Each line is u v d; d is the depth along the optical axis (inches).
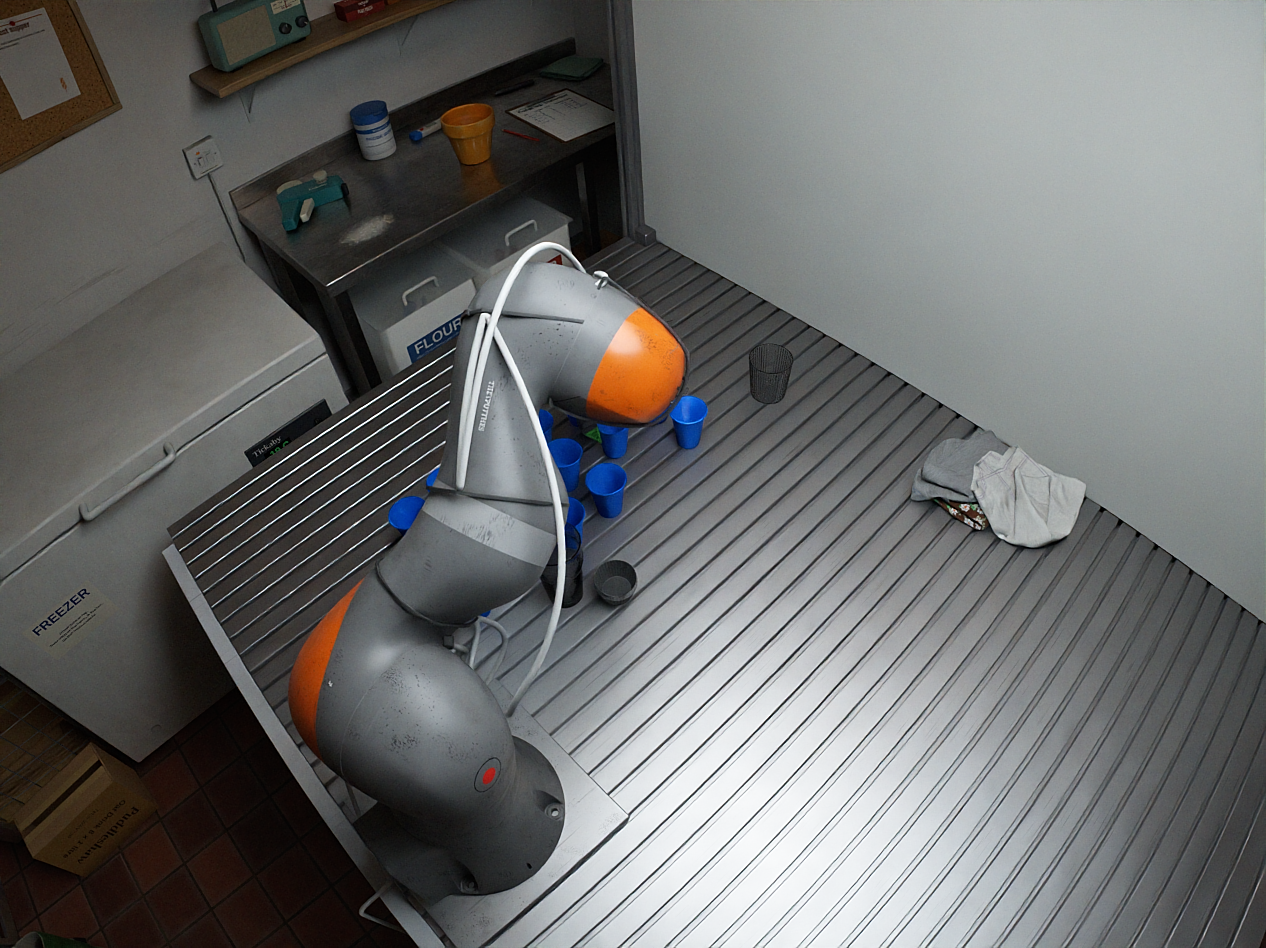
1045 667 44.43
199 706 74.20
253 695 46.13
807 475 55.71
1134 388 44.56
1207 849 35.54
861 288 58.55
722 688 45.71
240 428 61.76
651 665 46.56
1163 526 48.09
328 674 27.52
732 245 66.84
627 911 37.34
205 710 76.76
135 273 71.31
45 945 47.51
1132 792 38.59
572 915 37.31
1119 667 43.81
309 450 59.33
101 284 68.94
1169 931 33.43
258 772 72.30
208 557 53.10
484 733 27.82
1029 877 36.40
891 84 45.56
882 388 60.37
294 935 61.67
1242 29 27.84
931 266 52.18
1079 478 52.19
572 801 40.82
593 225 87.43
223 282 69.05
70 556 54.49
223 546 53.69
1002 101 40.48
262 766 72.73
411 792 26.41
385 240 69.05
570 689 45.80
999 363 52.41
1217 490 42.99
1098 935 33.66
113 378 61.30
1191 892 34.35
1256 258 33.46
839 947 35.69
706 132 60.71
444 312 79.69
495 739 28.30
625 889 38.11
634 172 69.62
